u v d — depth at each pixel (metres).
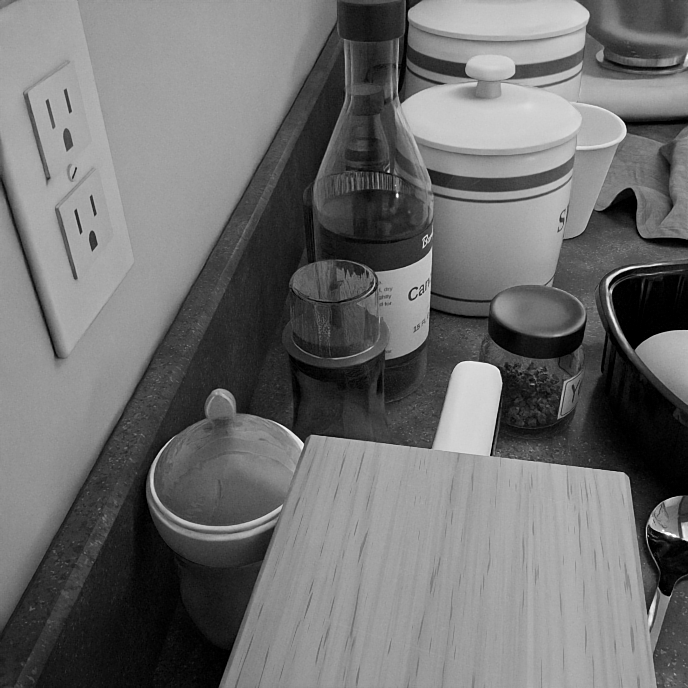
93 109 0.283
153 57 0.349
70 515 0.280
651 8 0.798
